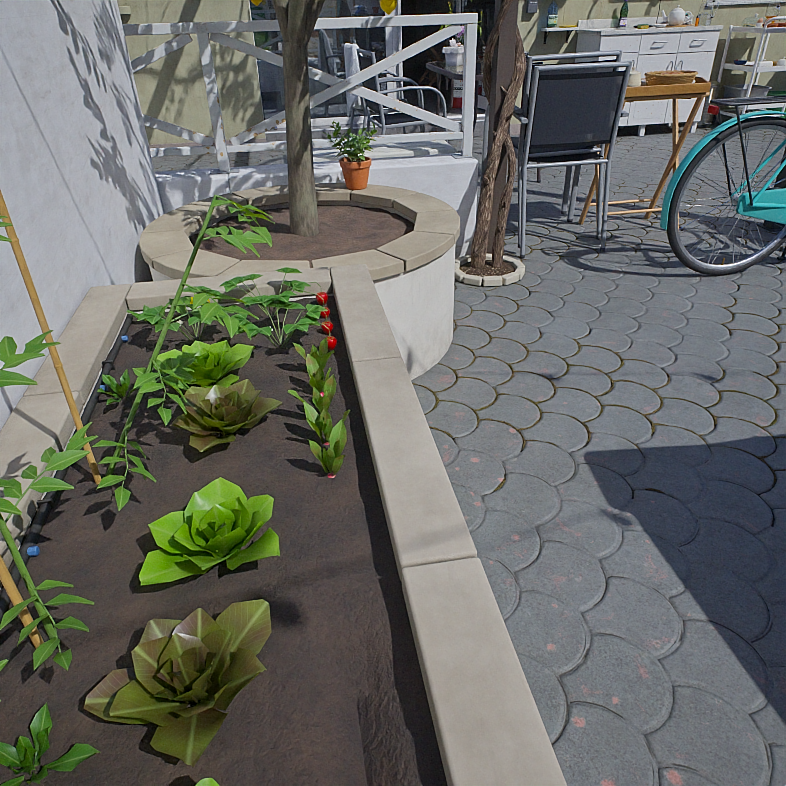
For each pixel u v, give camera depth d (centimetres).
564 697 119.2
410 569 81.3
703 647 127.3
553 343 240.5
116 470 108.5
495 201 310.9
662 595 138.8
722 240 334.2
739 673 122.3
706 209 382.6
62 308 149.3
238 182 280.6
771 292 275.3
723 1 587.7
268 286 165.6
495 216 314.9
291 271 161.2
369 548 91.5
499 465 178.4
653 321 254.2
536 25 562.5
